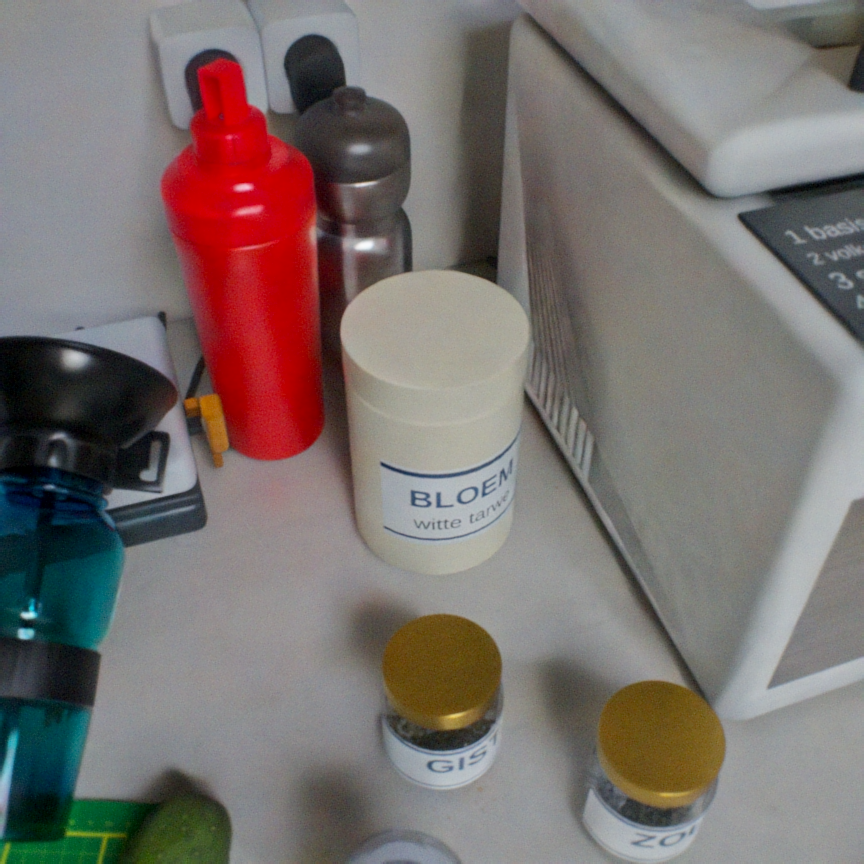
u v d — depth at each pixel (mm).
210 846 463
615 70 483
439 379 520
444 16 716
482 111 780
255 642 593
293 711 560
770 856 501
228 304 586
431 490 570
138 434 550
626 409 562
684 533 526
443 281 581
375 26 705
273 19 631
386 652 491
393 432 545
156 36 623
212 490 680
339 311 679
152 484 541
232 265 564
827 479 400
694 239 449
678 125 440
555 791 526
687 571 533
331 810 519
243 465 697
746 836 508
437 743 530
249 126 538
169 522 625
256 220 546
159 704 563
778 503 431
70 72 657
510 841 507
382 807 520
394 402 528
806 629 478
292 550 643
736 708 526
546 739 548
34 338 499
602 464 615
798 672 511
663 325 497
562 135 561
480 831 511
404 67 733
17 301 759
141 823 483
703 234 442
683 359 485
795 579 445
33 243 731
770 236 415
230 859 500
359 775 533
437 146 789
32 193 705
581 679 575
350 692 569
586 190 547
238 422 665
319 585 623
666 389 509
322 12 638
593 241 554
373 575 629
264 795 524
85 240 744
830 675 532
